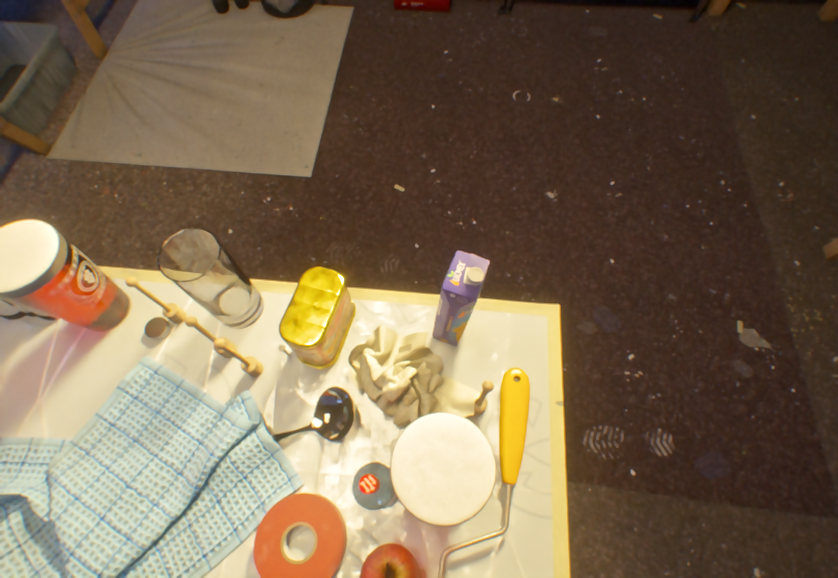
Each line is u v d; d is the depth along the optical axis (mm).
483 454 368
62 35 1959
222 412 528
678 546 1096
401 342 568
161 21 1987
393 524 482
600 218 1509
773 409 1232
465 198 1553
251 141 1676
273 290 603
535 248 1463
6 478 503
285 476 502
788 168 1589
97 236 1507
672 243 1463
